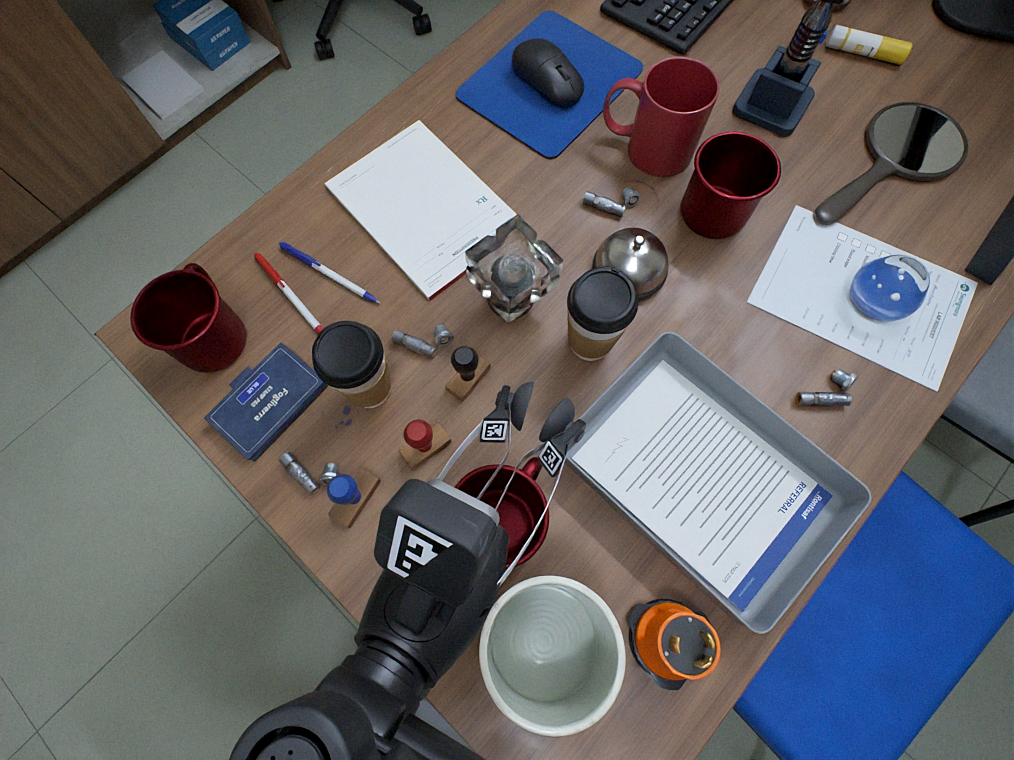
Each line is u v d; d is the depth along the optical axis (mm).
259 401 601
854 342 613
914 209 667
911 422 583
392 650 286
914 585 810
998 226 646
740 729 1150
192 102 1656
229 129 1718
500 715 509
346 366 512
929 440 1330
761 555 541
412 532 265
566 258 662
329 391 618
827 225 662
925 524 837
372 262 670
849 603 805
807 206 674
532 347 627
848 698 767
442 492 276
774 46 758
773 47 757
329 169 718
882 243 652
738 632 525
